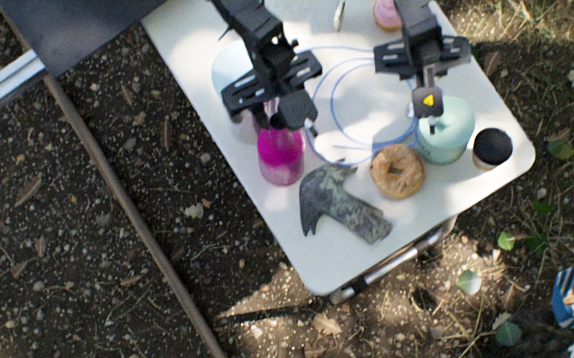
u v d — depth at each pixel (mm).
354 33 2408
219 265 3017
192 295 3003
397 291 3002
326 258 2324
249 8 1918
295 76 2030
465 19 3117
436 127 2256
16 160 3073
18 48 3122
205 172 3062
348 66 2395
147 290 3008
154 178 3061
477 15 3113
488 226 3030
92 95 3103
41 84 3110
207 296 3002
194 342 2976
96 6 2374
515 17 3097
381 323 2987
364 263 2321
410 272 3010
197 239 3030
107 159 3067
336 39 2406
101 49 3126
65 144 3079
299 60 2024
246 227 3035
